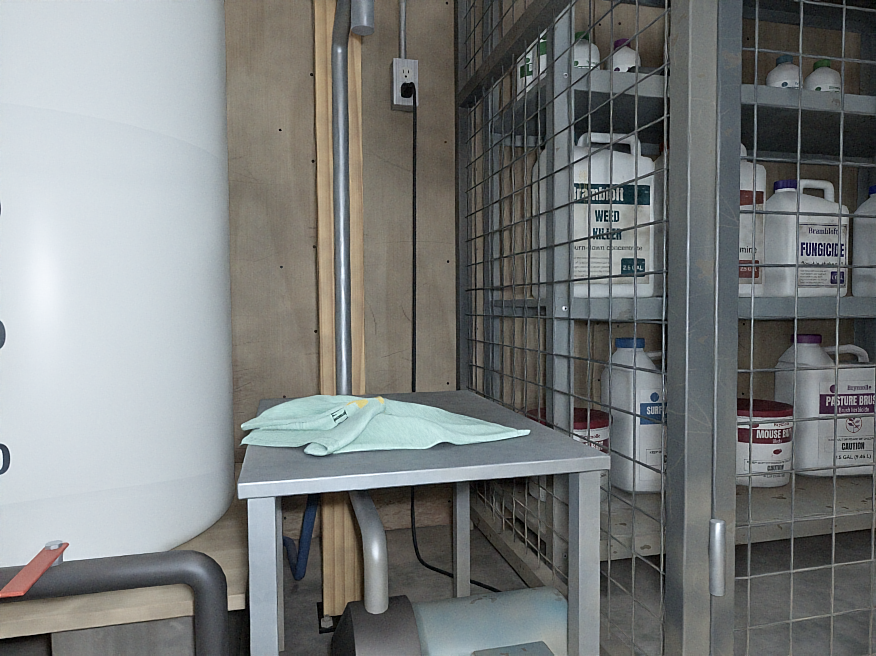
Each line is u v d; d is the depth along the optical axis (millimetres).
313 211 1428
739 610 1104
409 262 1488
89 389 761
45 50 722
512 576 1249
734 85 645
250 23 1377
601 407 1509
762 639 1008
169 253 844
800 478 1523
